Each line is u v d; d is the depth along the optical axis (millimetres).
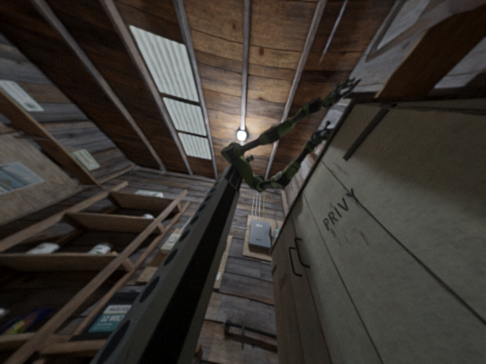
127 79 1894
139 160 3006
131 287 1480
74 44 1745
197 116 2076
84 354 1121
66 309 1133
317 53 1440
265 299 1469
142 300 501
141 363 434
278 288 909
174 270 540
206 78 1690
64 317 1134
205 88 1770
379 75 1163
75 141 2305
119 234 1867
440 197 249
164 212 1757
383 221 311
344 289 390
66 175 2201
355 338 364
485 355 218
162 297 494
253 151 2331
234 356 1227
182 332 513
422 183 269
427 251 254
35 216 2030
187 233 670
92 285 1217
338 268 411
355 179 391
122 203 2123
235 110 1875
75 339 1099
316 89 1615
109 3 1472
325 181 521
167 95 1936
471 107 280
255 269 1650
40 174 2029
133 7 1483
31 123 1822
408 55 681
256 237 1854
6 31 1870
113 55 1760
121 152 2842
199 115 2059
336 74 1527
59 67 1989
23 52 1964
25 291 1498
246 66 1486
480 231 219
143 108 2123
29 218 2007
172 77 1796
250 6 1309
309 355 539
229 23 1397
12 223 1962
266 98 1721
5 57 1882
